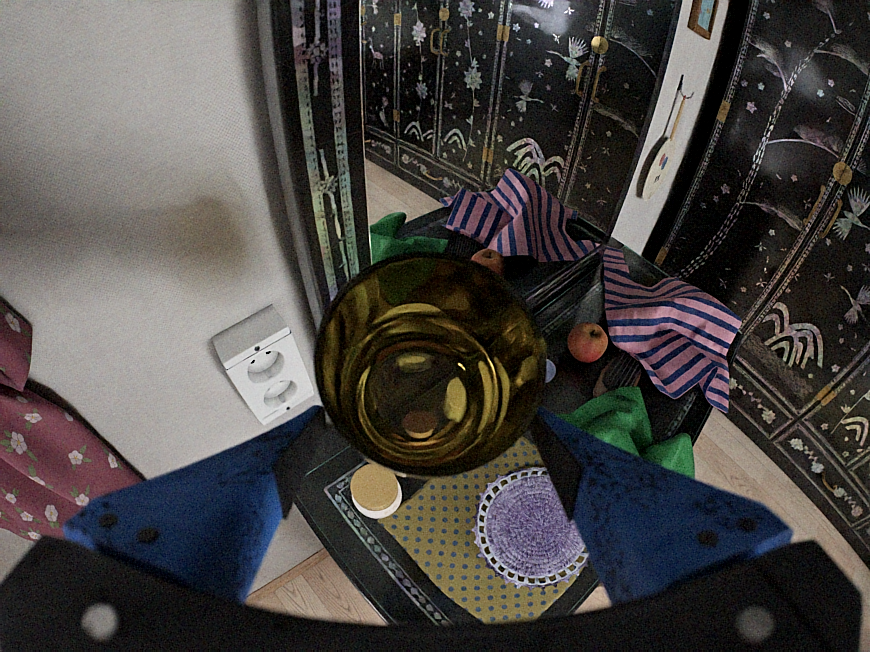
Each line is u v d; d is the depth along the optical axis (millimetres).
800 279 846
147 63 145
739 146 838
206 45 165
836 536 870
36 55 81
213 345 323
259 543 72
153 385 292
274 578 860
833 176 610
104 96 137
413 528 444
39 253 154
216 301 299
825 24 367
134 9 113
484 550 428
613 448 96
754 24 562
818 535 905
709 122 1071
